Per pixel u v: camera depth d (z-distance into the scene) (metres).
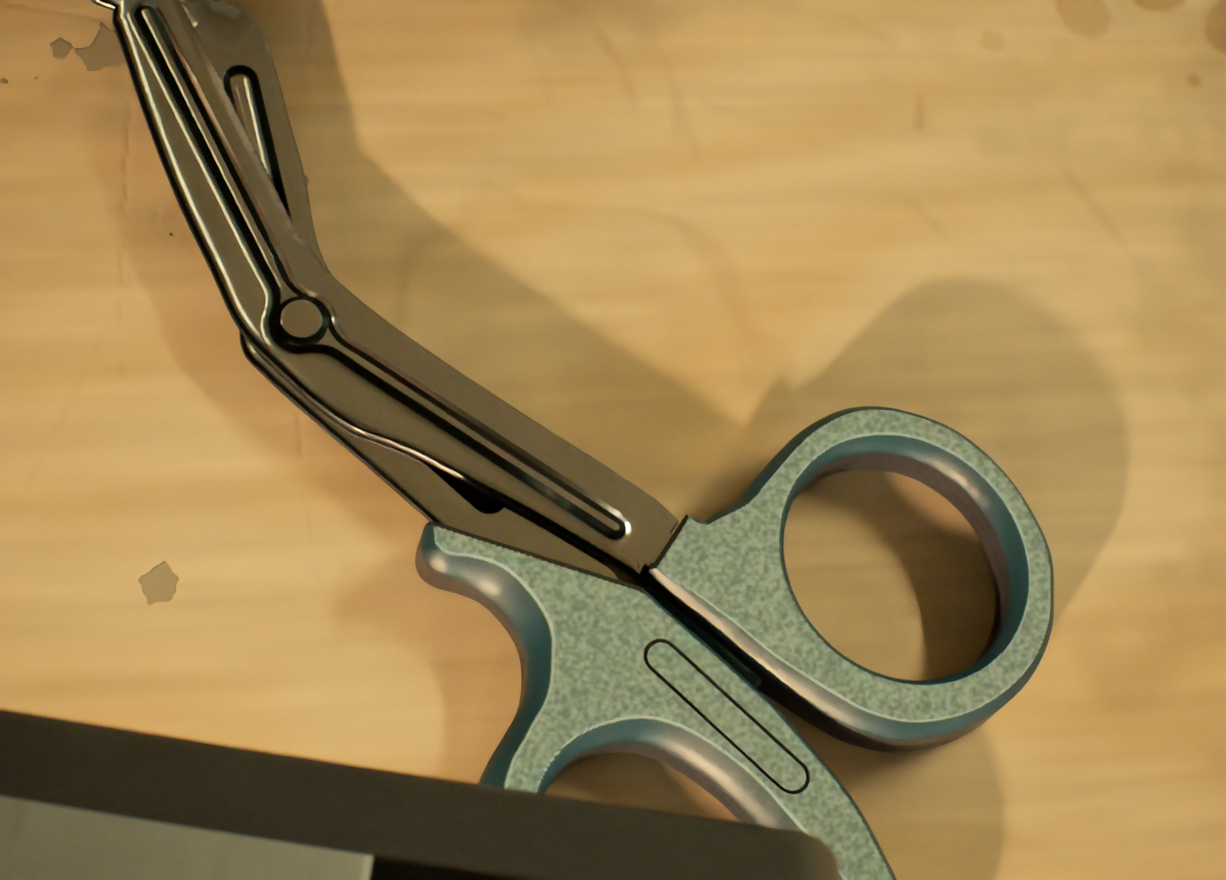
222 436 0.336
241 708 0.322
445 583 0.328
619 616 0.325
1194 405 0.364
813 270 0.361
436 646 0.330
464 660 0.330
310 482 0.336
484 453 0.334
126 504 0.330
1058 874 0.334
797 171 0.367
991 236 0.369
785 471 0.337
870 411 0.343
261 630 0.327
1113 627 0.349
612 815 0.133
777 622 0.329
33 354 0.335
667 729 0.321
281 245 0.340
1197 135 0.382
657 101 0.367
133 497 0.330
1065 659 0.346
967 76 0.379
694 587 0.329
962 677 0.331
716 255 0.359
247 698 0.323
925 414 0.356
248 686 0.324
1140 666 0.347
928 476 0.346
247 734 0.321
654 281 0.356
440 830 0.129
